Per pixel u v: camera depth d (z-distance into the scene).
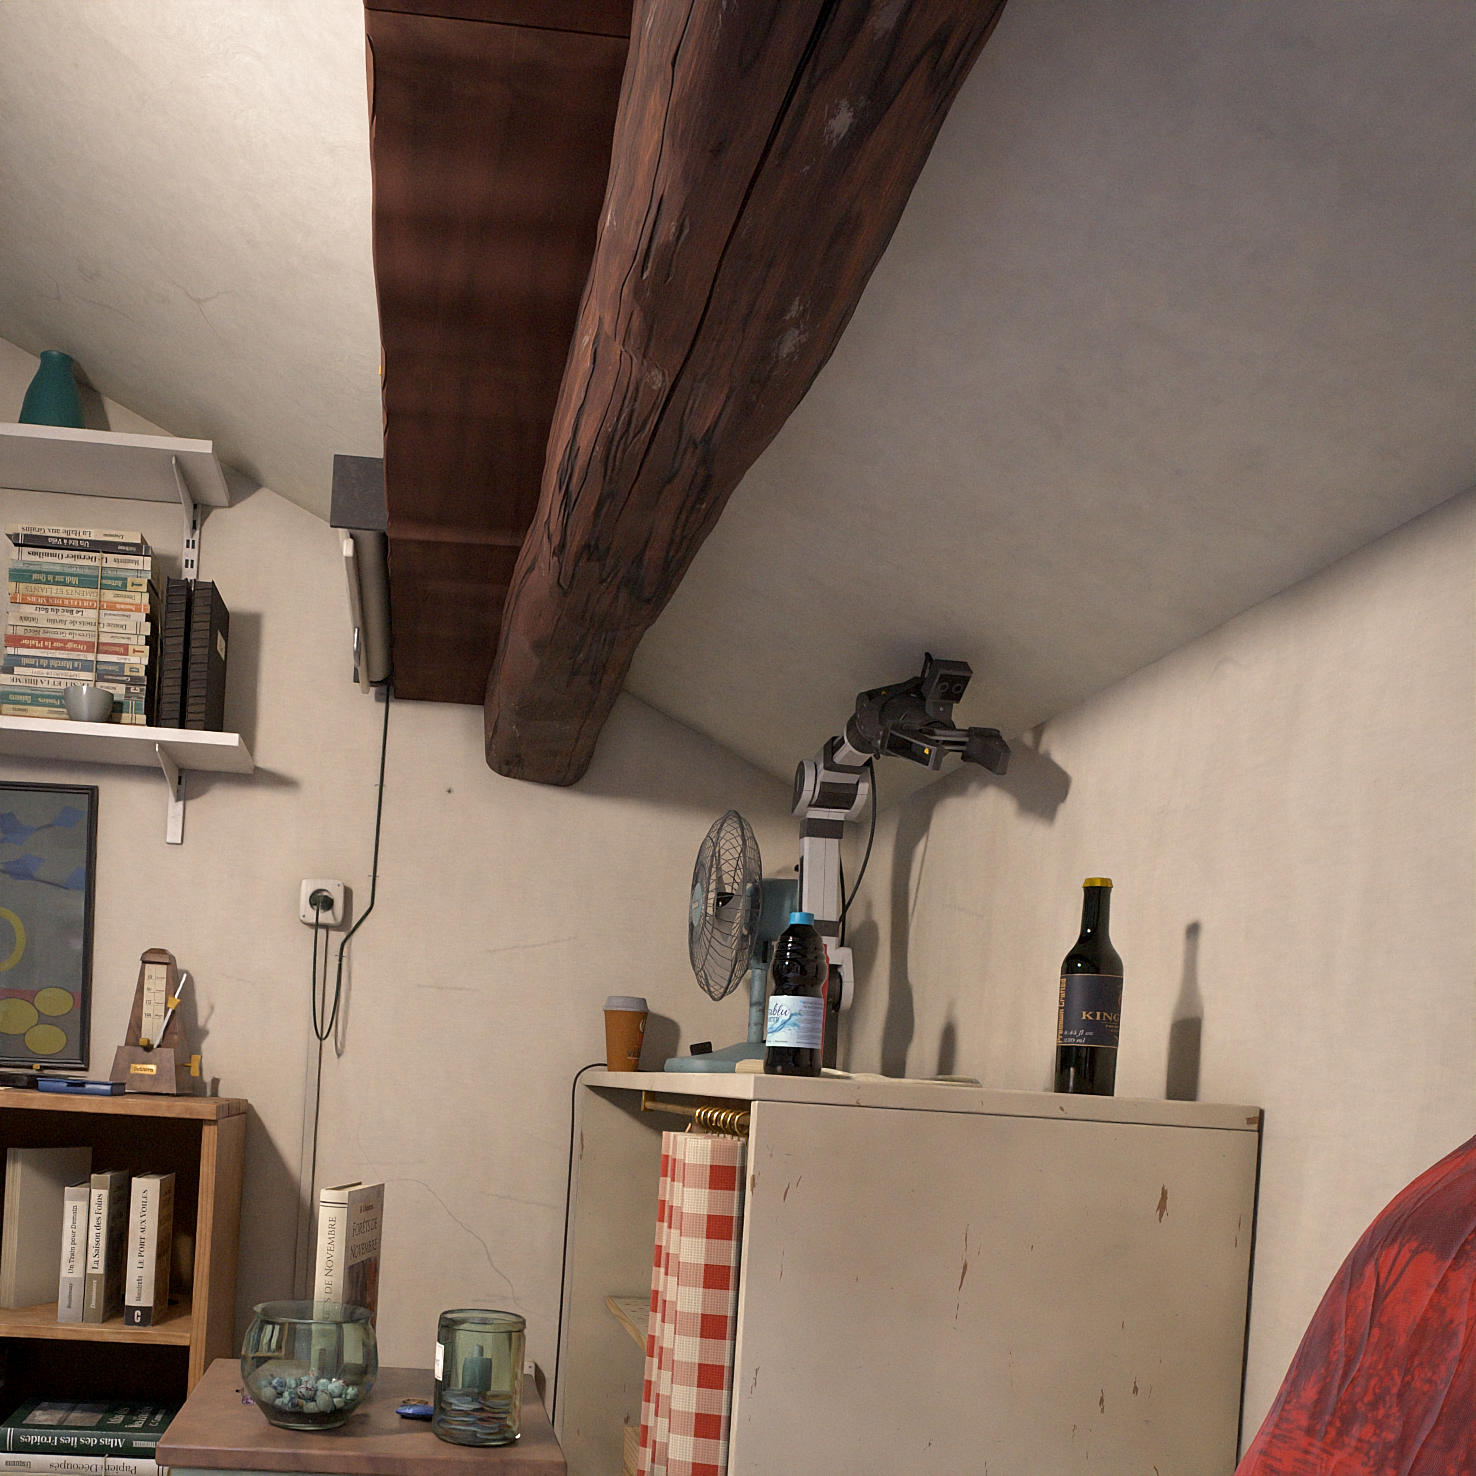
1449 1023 1.040
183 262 1.781
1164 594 1.377
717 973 2.278
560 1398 2.484
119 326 2.082
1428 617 1.087
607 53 0.879
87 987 2.403
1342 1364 0.558
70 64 1.484
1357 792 1.158
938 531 1.477
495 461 1.475
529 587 1.603
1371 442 1.059
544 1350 2.481
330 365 1.844
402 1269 2.462
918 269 1.131
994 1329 1.245
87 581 2.261
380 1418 1.331
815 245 0.855
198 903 2.428
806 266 0.876
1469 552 1.048
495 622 2.001
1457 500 1.064
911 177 0.802
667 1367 1.373
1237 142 0.884
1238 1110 1.255
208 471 2.264
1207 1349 1.258
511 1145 2.470
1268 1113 1.252
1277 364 1.035
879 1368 1.240
